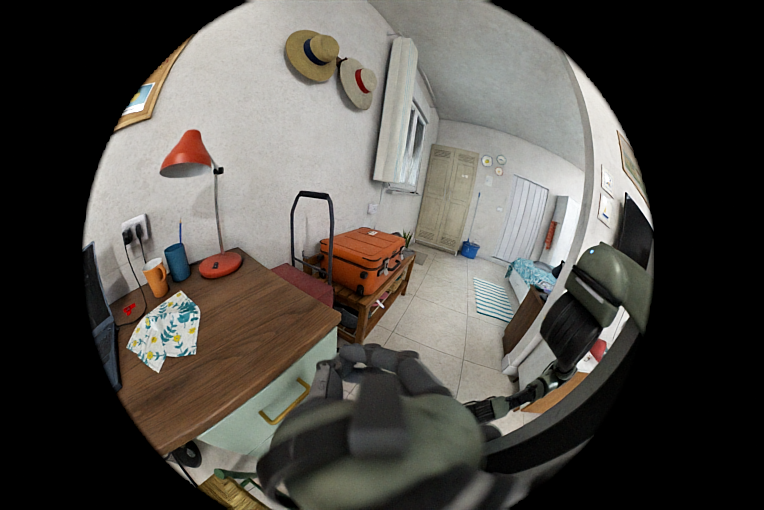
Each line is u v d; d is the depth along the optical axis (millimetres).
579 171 1364
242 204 552
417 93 1429
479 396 742
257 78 316
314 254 1055
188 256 398
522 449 128
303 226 899
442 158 2625
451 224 2954
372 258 799
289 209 777
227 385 157
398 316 1452
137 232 165
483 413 272
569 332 131
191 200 356
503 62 513
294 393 281
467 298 1816
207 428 84
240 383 170
